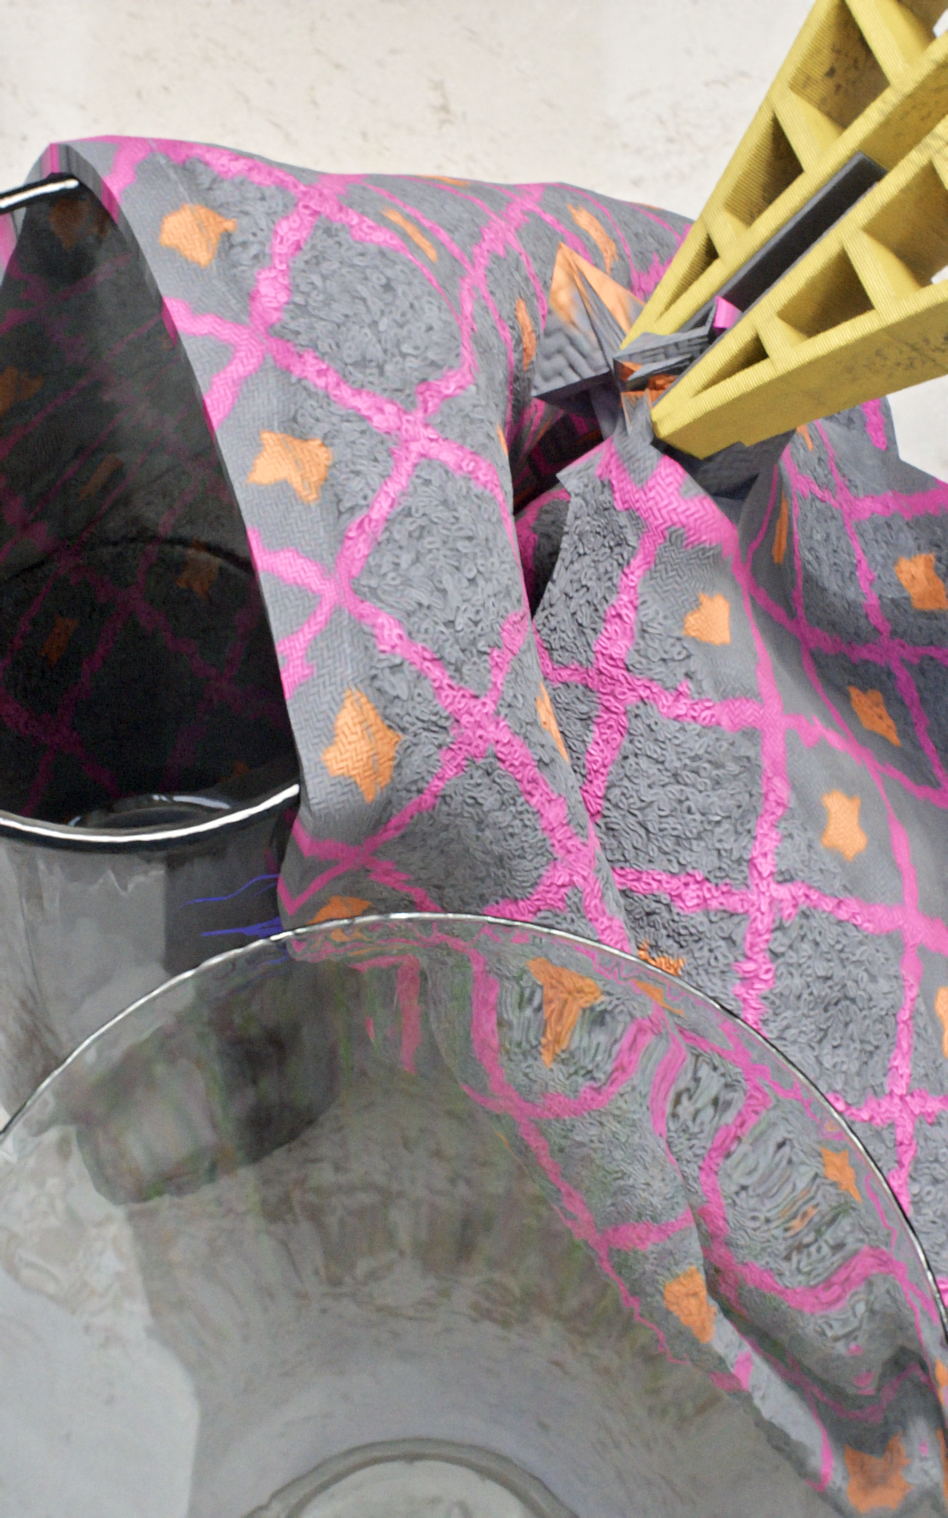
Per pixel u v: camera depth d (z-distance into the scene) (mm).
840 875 515
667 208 676
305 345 482
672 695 507
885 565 569
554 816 482
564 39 689
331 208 495
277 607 467
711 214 500
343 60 686
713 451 506
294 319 484
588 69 687
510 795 477
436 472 477
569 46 689
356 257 490
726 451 506
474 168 677
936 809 545
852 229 485
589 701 510
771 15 693
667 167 679
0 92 680
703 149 681
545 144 680
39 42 685
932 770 550
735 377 494
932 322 479
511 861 483
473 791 475
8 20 687
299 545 470
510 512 485
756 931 510
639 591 505
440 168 677
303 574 468
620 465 505
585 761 512
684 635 506
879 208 483
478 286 519
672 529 503
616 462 506
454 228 526
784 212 492
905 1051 518
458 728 471
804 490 556
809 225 493
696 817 509
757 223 495
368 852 478
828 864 514
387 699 465
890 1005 517
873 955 517
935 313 477
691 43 690
